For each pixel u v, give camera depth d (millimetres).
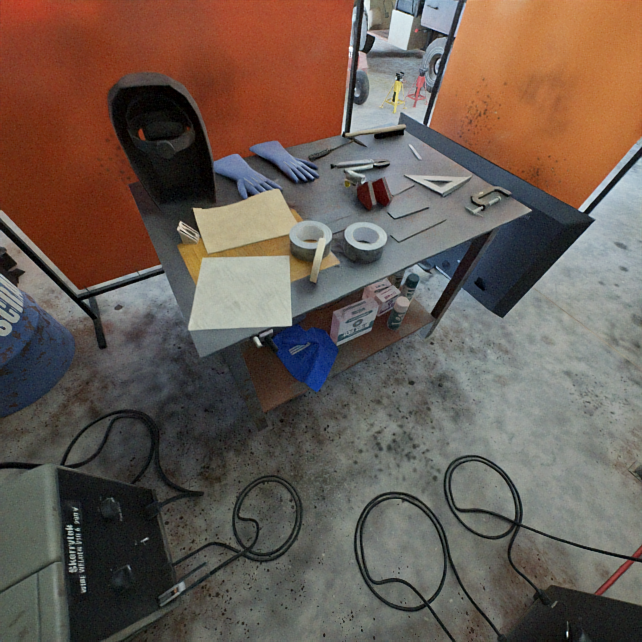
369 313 1370
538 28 1410
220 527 1195
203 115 1278
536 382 1620
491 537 1204
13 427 1384
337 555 1159
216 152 1409
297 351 1439
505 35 1522
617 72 1258
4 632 531
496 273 1698
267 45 1220
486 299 1828
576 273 2126
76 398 1471
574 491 1323
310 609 1070
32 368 1368
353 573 1131
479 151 1855
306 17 1223
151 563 902
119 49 1020
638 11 1157
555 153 1538
